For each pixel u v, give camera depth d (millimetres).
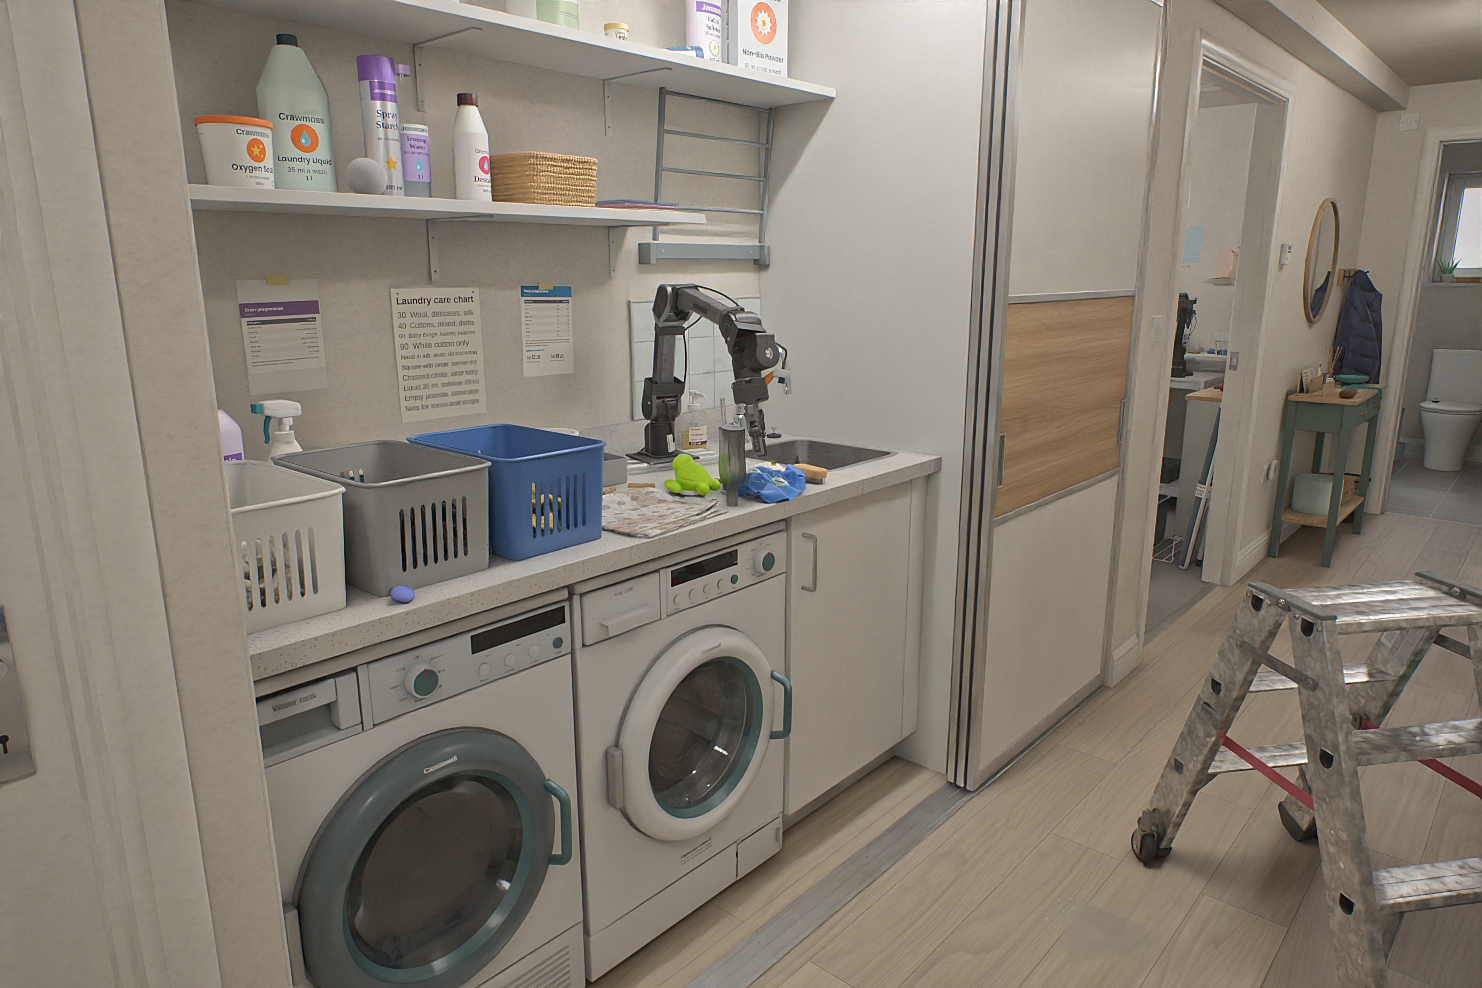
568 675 1699
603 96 2290
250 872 1085
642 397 2348
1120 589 3183
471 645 1528
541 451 1848
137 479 924
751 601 2062
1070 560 2855
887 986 1888
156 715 970
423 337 2028
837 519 2253
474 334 2119
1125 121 2665
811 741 2314
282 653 1257
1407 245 5166
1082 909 2112
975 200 2316
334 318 1883
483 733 1553
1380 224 5241
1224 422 4142
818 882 2201
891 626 2518
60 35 827
